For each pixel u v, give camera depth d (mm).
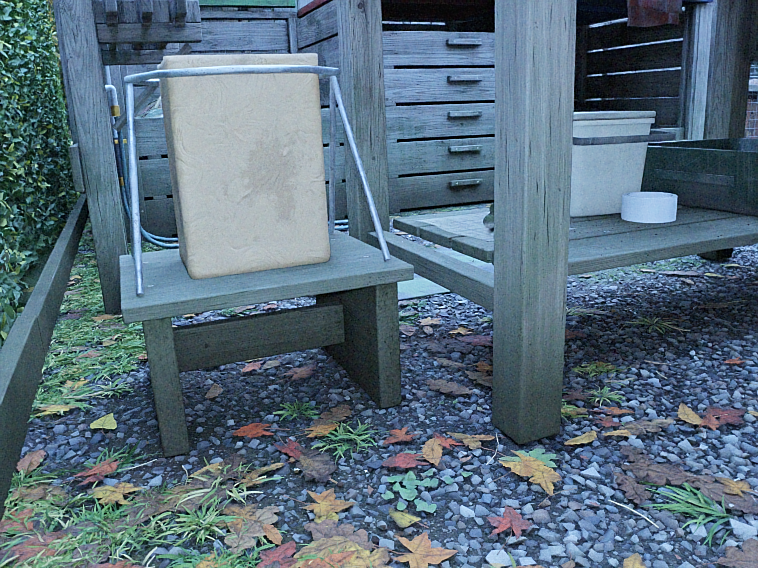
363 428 878
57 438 894
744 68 1596
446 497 728
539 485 736
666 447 809
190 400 1005
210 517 692
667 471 738
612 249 939
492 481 745
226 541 652
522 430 817
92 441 882
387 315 907
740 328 1217
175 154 822
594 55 3930
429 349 1184
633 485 715
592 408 927
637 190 1246
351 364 1047
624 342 1177
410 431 884
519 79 707
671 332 1213
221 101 823
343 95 1246
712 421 849
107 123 1361
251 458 826
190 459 822
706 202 1250
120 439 887
